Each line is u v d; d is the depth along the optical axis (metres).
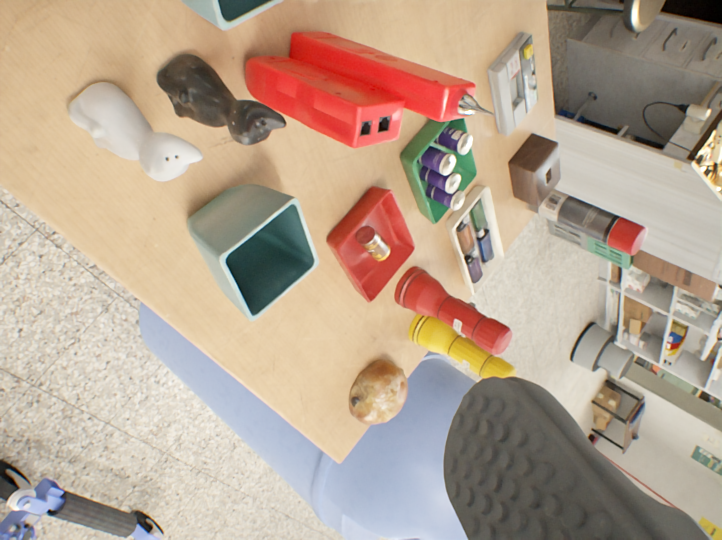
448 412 1.253
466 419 0.110
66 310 1.538
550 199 1.067
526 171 0.960
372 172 0.738
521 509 0.089
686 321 4.503
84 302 1.566
